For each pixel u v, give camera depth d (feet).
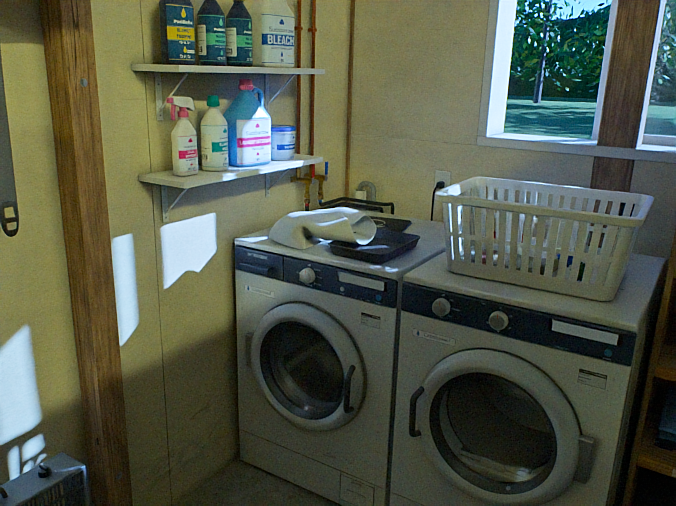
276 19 6.940
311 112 8.555
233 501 7.801
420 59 8.658
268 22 6.873
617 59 7.350
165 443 7.369
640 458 6.501
